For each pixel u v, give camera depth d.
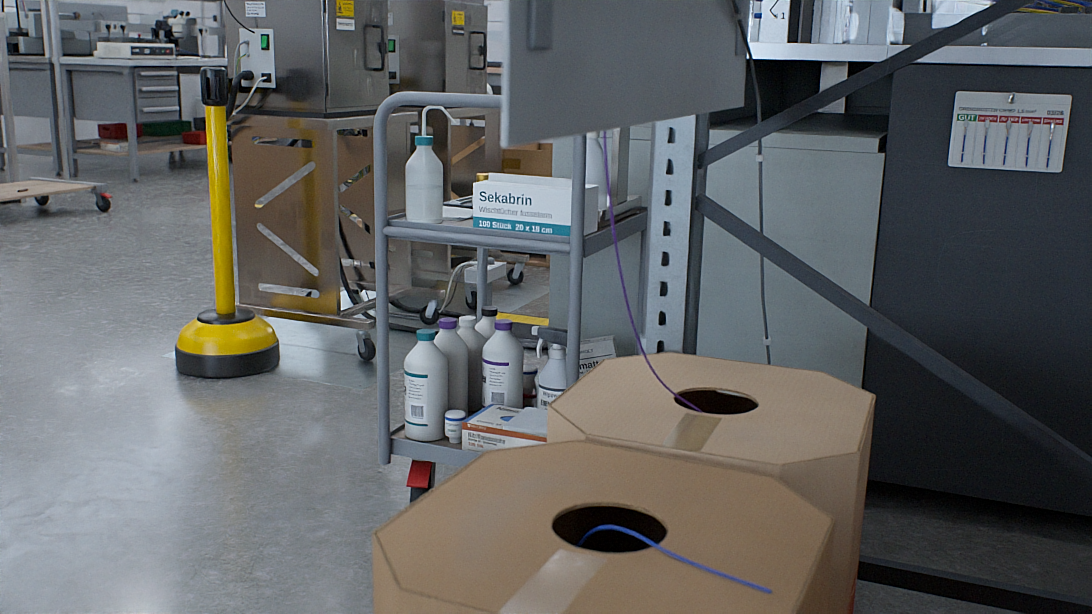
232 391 3.053
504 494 1.086
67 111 7.678
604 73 0.974
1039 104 2.016
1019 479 2.194
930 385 2.224
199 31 8.837
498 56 10.359
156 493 2.348
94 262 4.793
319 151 3.291
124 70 7.392
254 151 3.387
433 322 3.822
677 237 1.664
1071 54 1.984
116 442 2.642
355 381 3.167
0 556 2.044
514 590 0.893
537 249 1.914
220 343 3.150
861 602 1.950
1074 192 2.040
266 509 2.280
